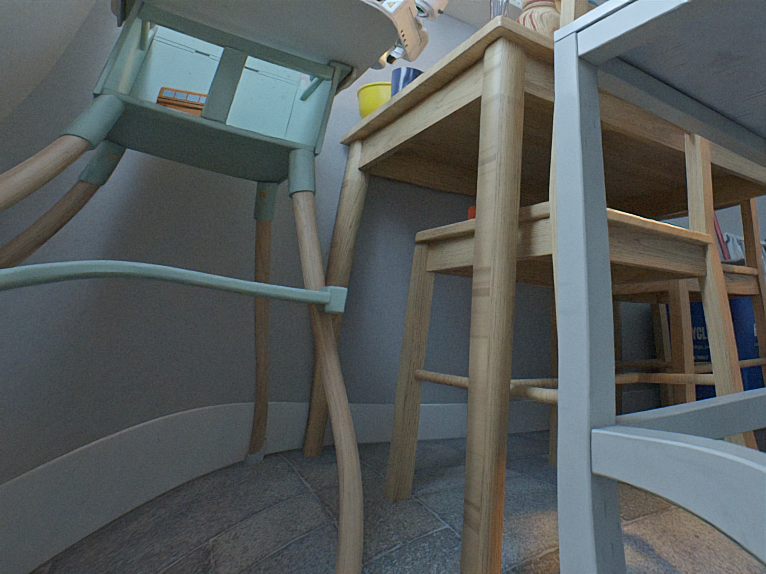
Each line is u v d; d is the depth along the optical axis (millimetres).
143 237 974
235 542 693
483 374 584
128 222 967
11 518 826
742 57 559
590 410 350
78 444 858
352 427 583
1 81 851
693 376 810
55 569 807
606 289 409
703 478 274
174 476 887
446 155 1382
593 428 345
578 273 406
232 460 925
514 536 647
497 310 624
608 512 326
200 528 747
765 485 253
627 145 1259
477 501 516
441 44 1700
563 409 366
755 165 1242
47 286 881
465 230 844
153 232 989
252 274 1087
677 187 1575
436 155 1385
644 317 1800
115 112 651
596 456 330
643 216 1645
